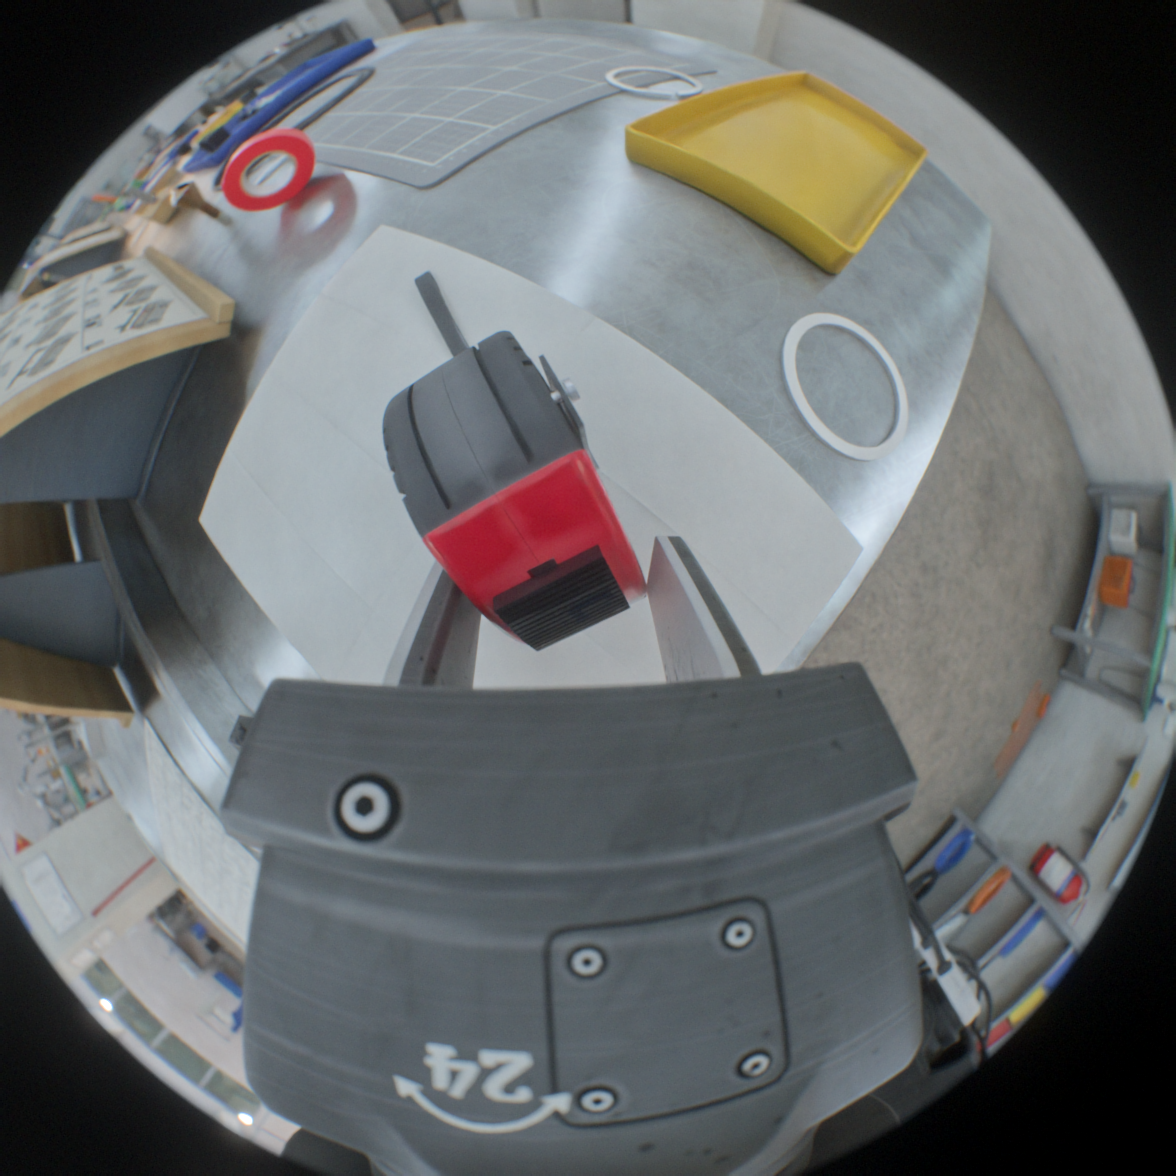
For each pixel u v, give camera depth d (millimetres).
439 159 118
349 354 144
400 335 140
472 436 68
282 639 168
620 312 130
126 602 142
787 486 132
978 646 859
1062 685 722
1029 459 698
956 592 855
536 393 66
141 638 143
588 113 105
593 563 75
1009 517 768
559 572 77
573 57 84
